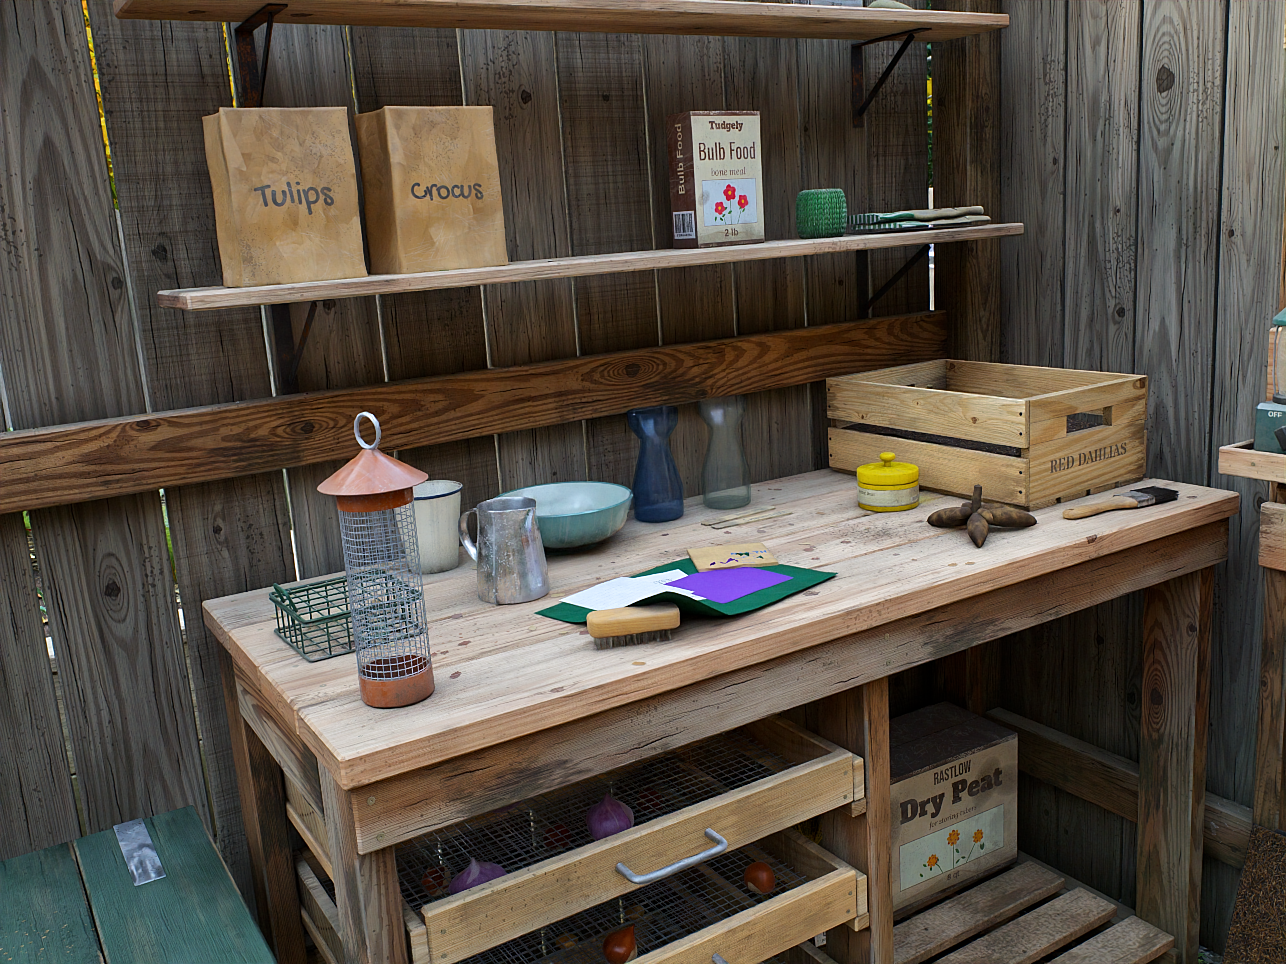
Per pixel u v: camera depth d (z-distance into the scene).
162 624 1.463
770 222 1.866
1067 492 1.633
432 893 1.462
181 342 1.426
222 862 1.291
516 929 1.131
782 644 1.219
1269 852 1.678
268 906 1.455
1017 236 1.985
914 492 1.649
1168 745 1.743
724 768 1.986
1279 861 1.665
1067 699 2.061
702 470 1.869
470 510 1.398
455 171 1.403
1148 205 1.767
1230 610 1.764
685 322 1.810
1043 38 1.875
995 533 1.505
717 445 1.752
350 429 1.515
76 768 1.436
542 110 1.631
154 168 1.381
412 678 1.073
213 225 1.425
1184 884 1.760
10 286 1.321
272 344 1.484
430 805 1.040
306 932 1.627
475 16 1.431
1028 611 1.436
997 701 2.201
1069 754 2.027
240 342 1.462
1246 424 1.693
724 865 2.018
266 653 1.242
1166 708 1.735
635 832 1.196
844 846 1.418
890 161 1.980
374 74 1.501
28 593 1.378
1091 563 1.488
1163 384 1.796
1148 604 1.732
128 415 1.406
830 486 1.820
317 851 1.334
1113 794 1.961
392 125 1.347
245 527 1.499
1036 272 1.964
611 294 1.732
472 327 1.624
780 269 1.890
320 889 1.428
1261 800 1.694
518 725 1.065
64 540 1.389
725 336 1.854
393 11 1.365
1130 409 1.684
